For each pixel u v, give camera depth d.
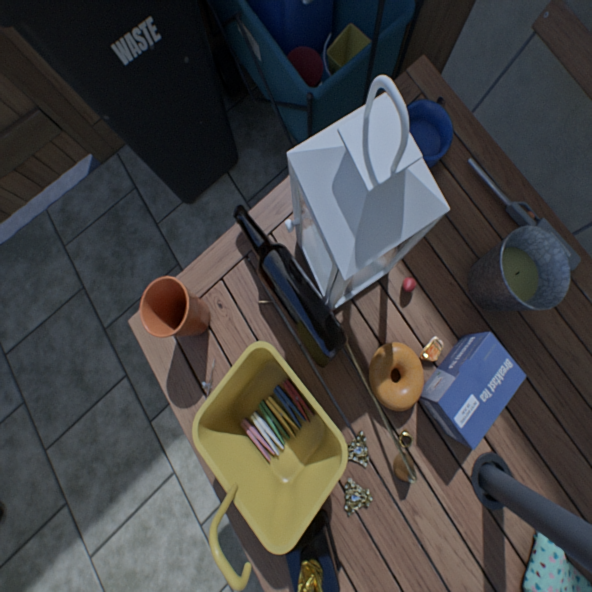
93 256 1.233
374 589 0.381
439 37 0.878
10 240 1.246
